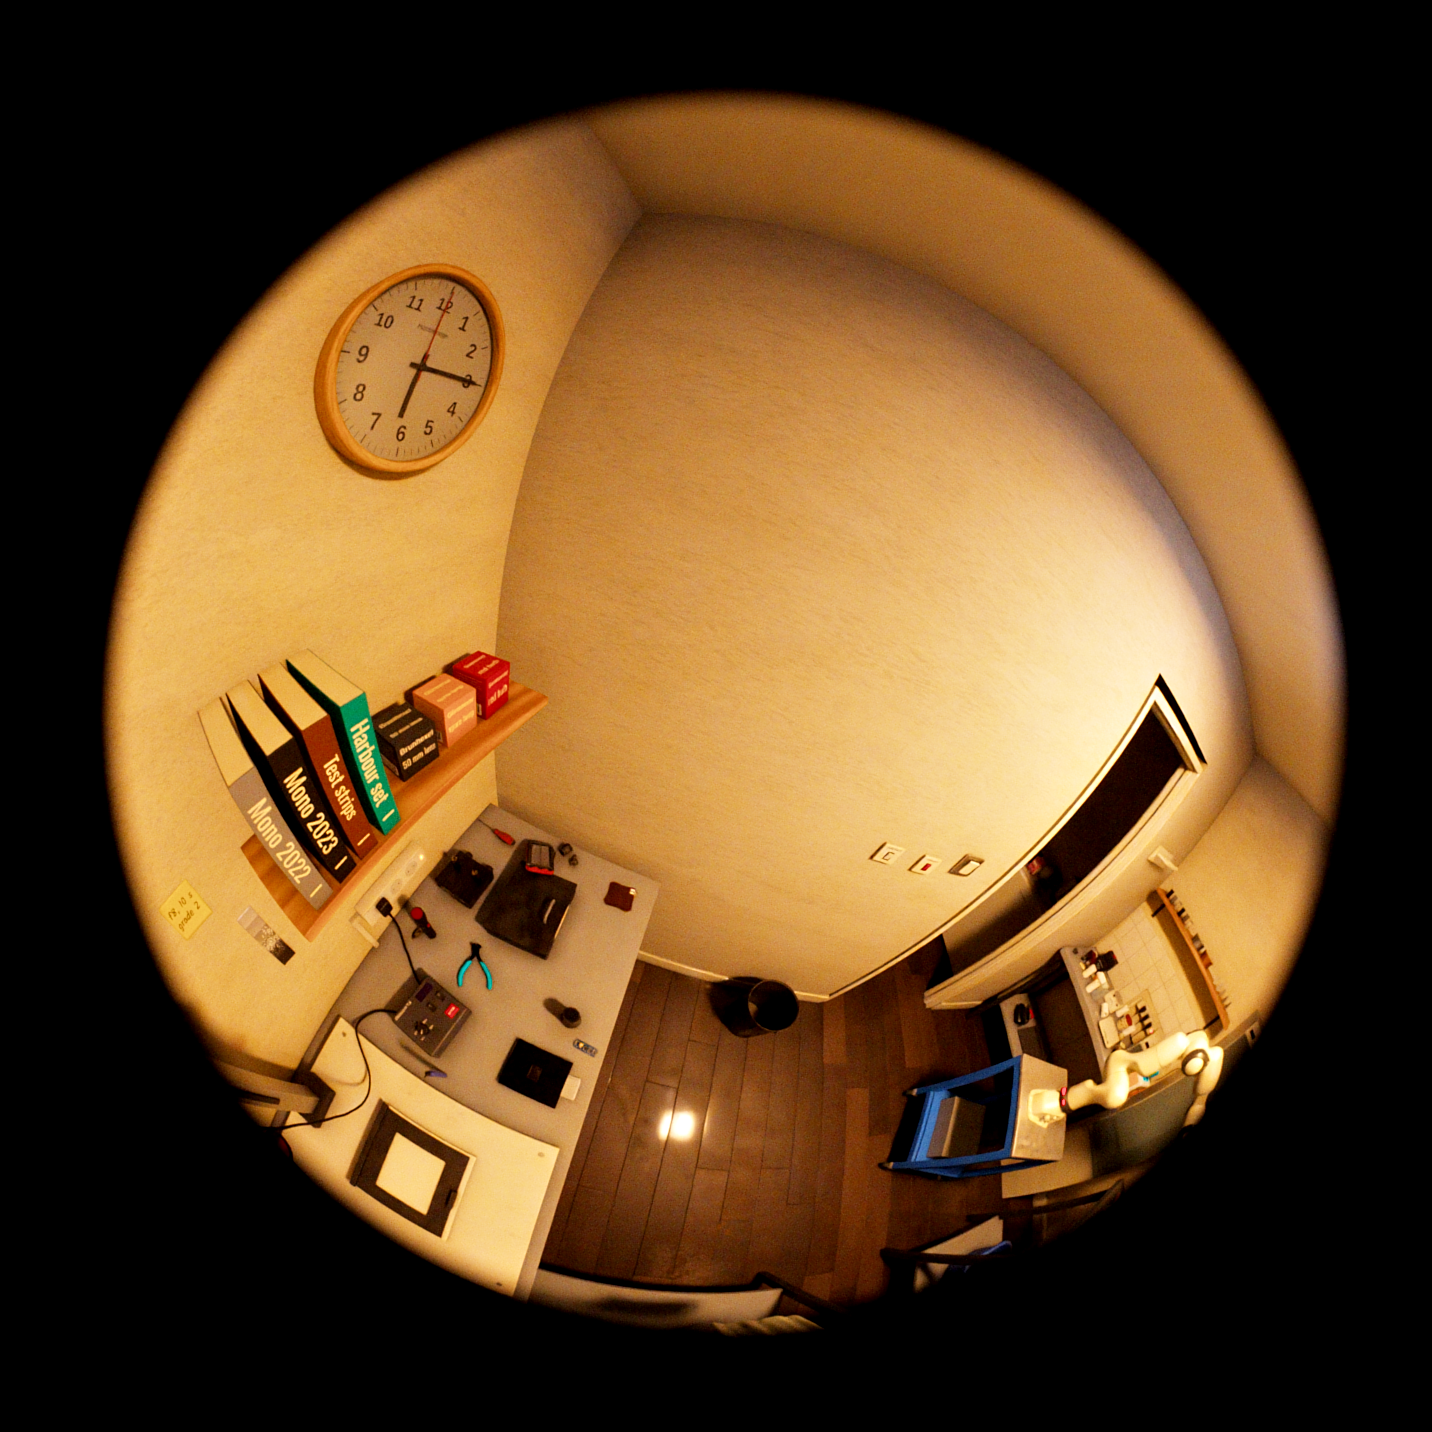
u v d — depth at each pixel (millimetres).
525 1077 402
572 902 827
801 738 746
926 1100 853
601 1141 626
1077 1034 860
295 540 182
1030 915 1408
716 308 370
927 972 1748
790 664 674
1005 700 632
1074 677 573
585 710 791
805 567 587
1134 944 866
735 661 687
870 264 271
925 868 873
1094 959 980
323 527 216
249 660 162
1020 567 506
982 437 412
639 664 718
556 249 205
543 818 1007
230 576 104
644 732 794
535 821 1023
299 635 237
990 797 750
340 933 350
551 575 650
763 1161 675
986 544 504
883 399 422
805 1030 1298
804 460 500
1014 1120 410
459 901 664
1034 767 692
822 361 405
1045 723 636
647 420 493
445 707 468
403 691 488
